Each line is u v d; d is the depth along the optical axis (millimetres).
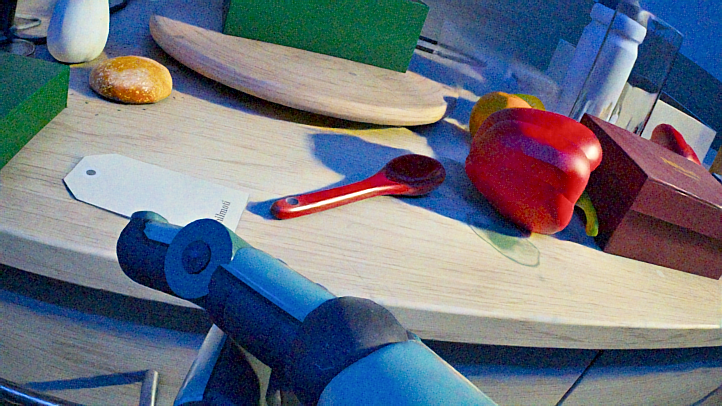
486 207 349
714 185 391
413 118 389
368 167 342
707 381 394
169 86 329
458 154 414
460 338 257
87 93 307
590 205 336
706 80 913
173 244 86
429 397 59
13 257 192
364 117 364
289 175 301
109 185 235
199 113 332
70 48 316
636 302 305
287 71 368
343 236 267
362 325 69
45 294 220
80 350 244
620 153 348
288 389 110
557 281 296
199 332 246
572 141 314
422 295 246
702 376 383
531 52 839
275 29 410
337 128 380
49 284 217
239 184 276
